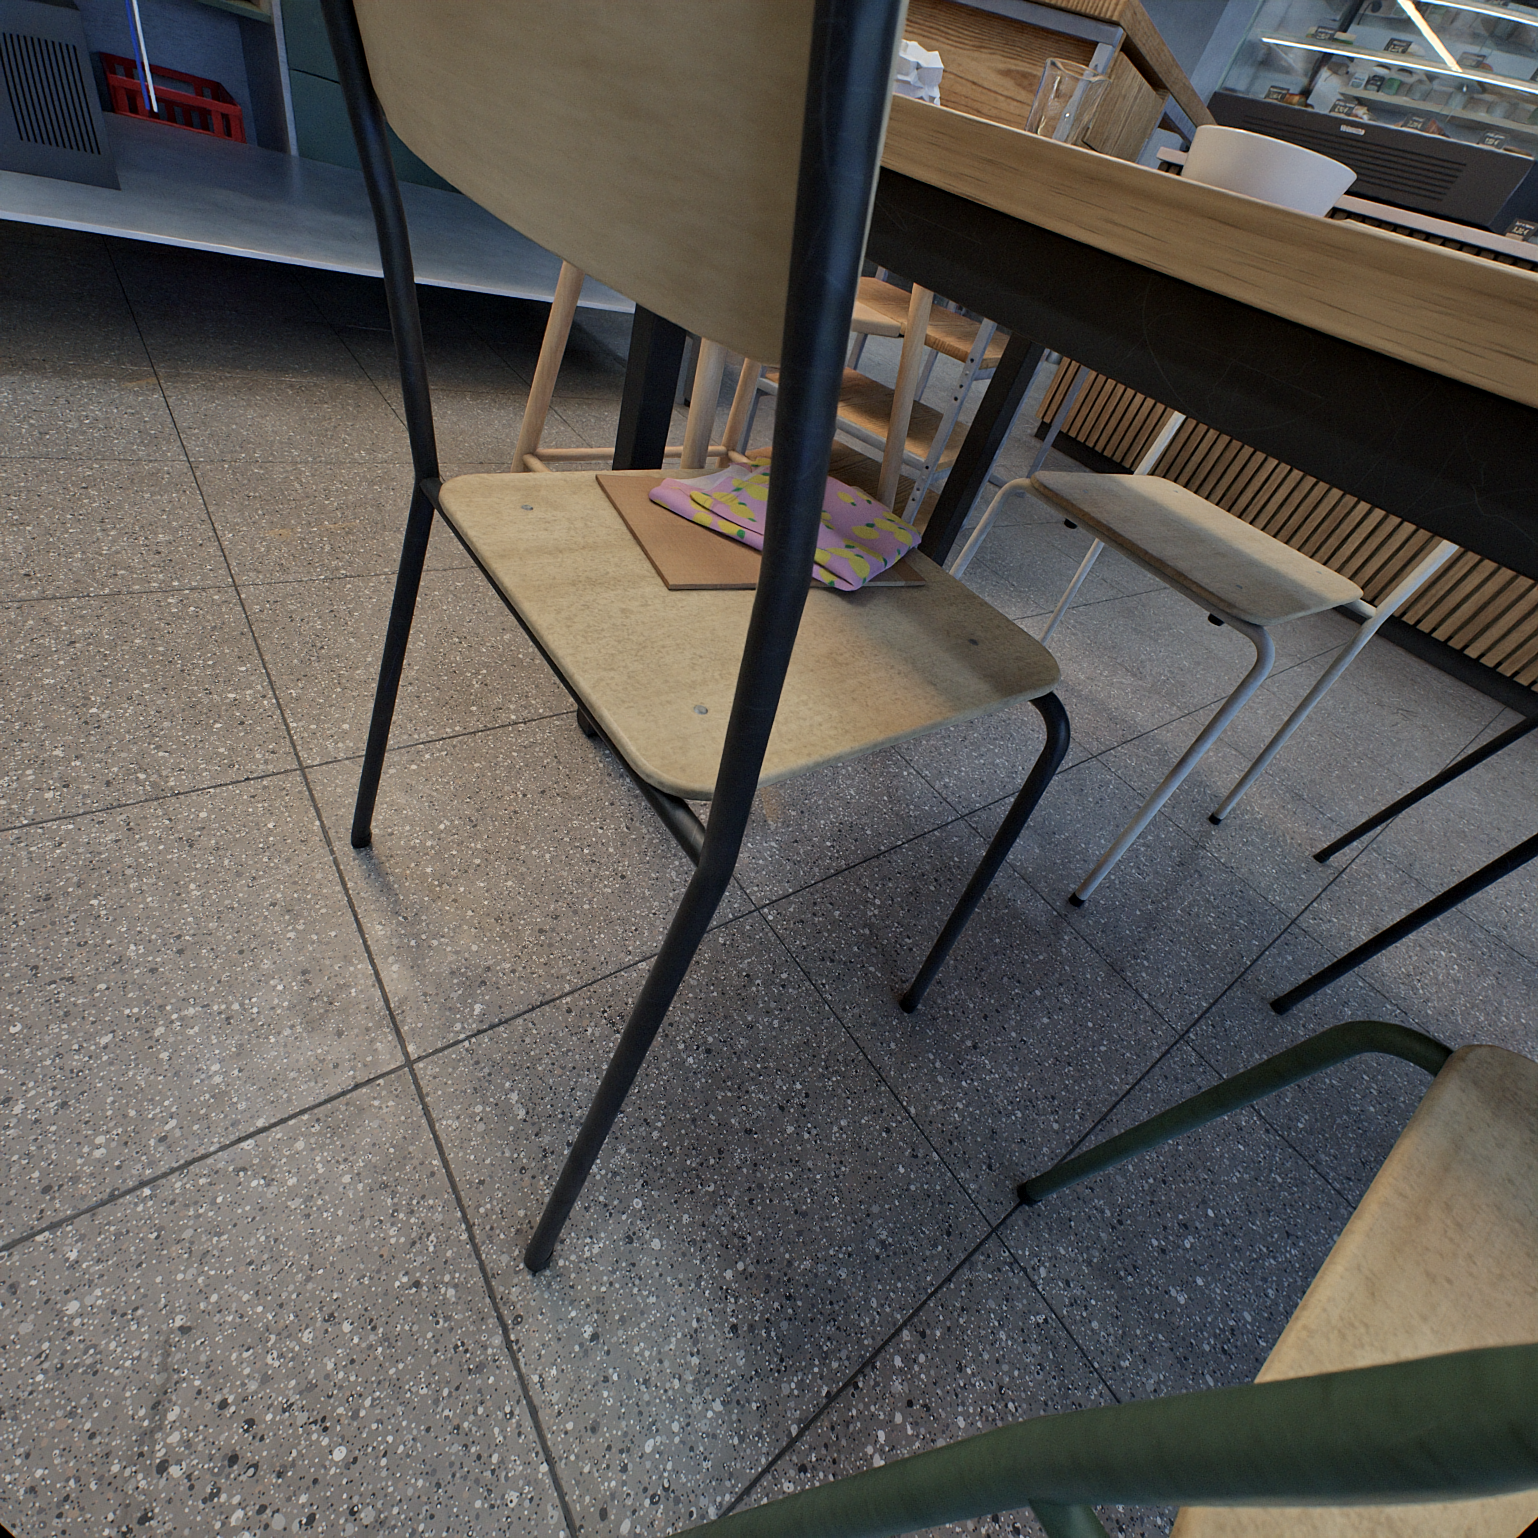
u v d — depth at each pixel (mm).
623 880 870
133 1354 486
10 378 1304
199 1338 499
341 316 1974
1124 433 2845
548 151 238
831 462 1984
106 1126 569
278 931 713
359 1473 474
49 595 954
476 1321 542
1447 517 303
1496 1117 356
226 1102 600
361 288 2188
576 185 235
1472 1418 109
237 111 2177
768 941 862
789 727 431
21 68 1318
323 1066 637
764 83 176
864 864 997
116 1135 566
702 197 203
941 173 402
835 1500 286
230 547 1126
